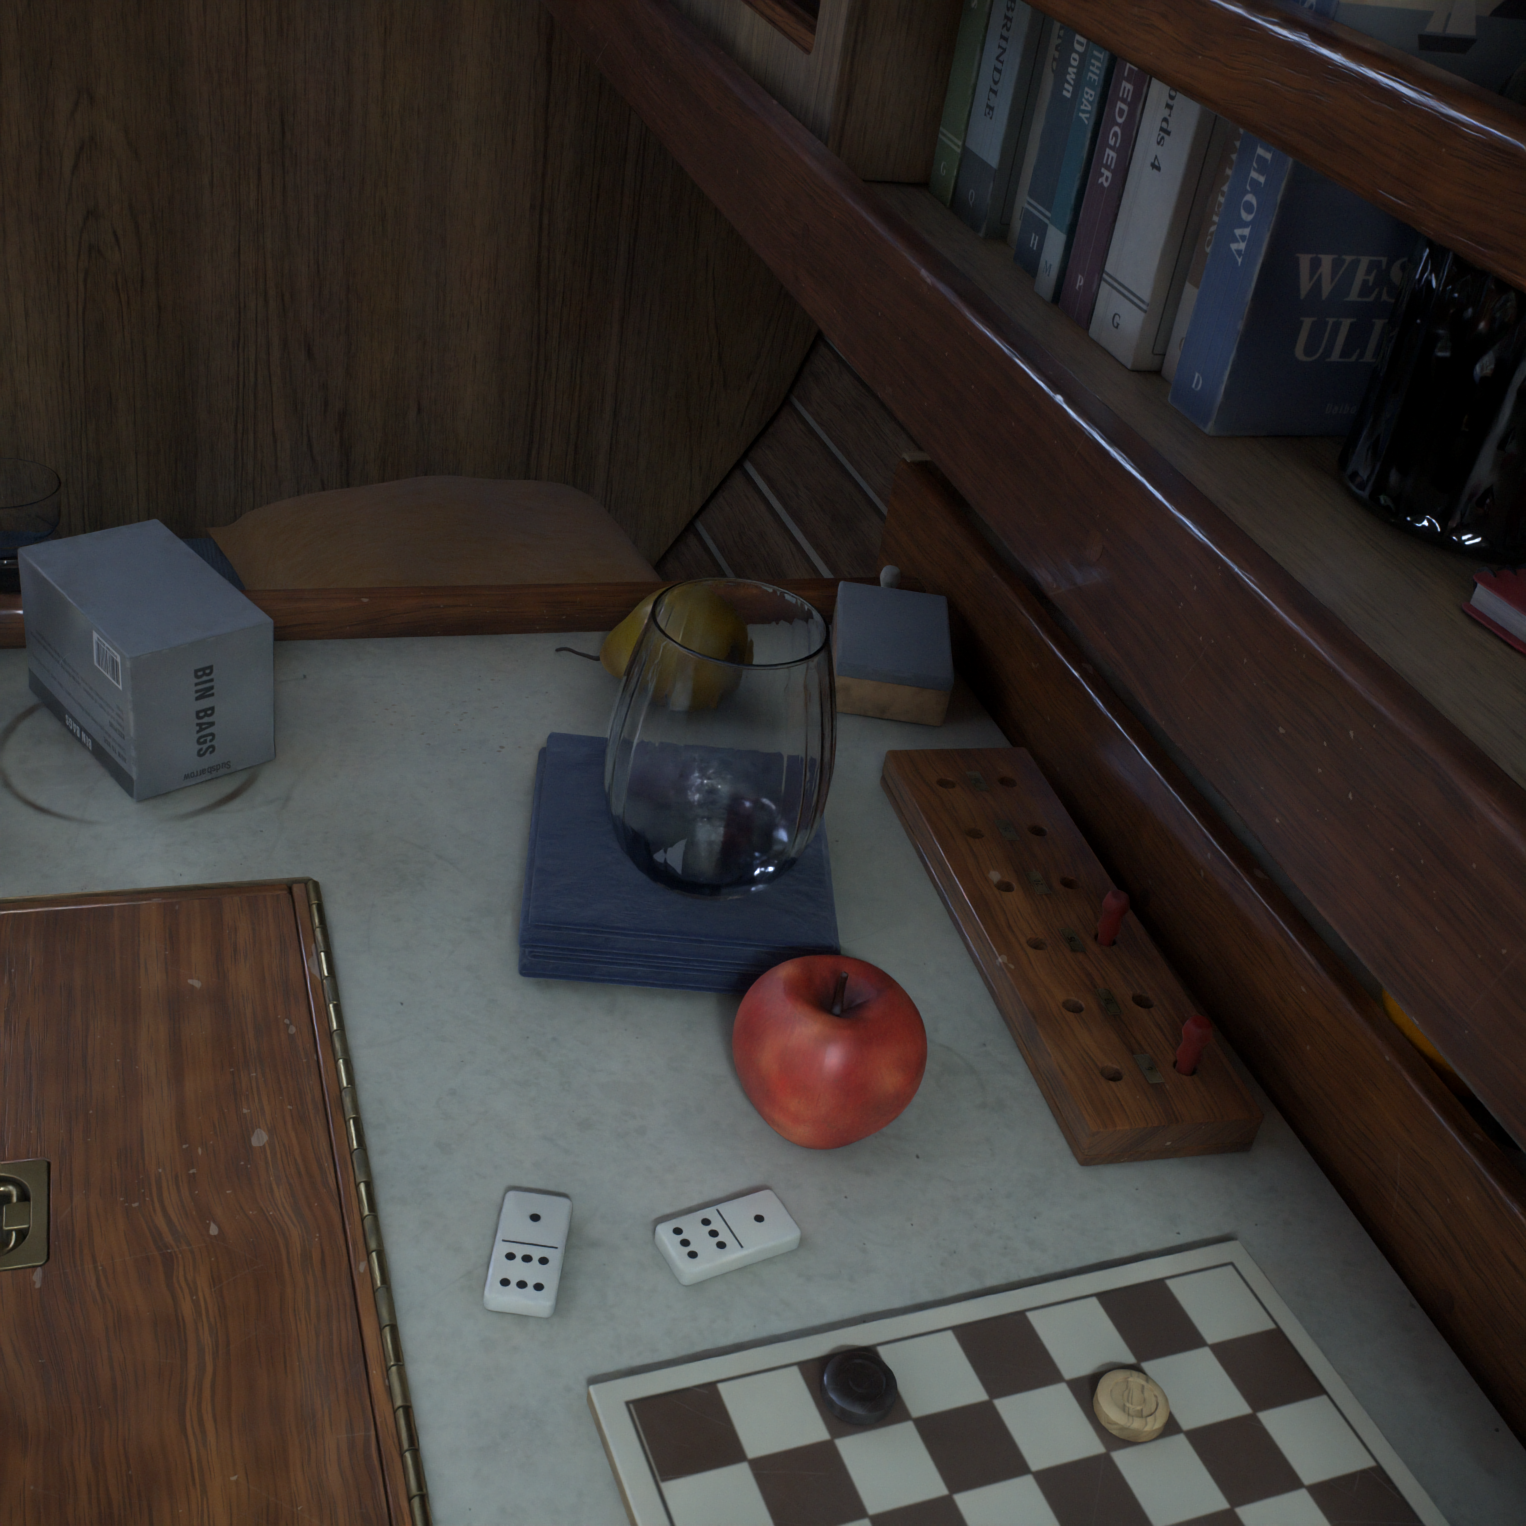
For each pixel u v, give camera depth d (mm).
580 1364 593
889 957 790
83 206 1344
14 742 833
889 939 801
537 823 796
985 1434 582
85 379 1416
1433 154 449
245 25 1307
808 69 849
